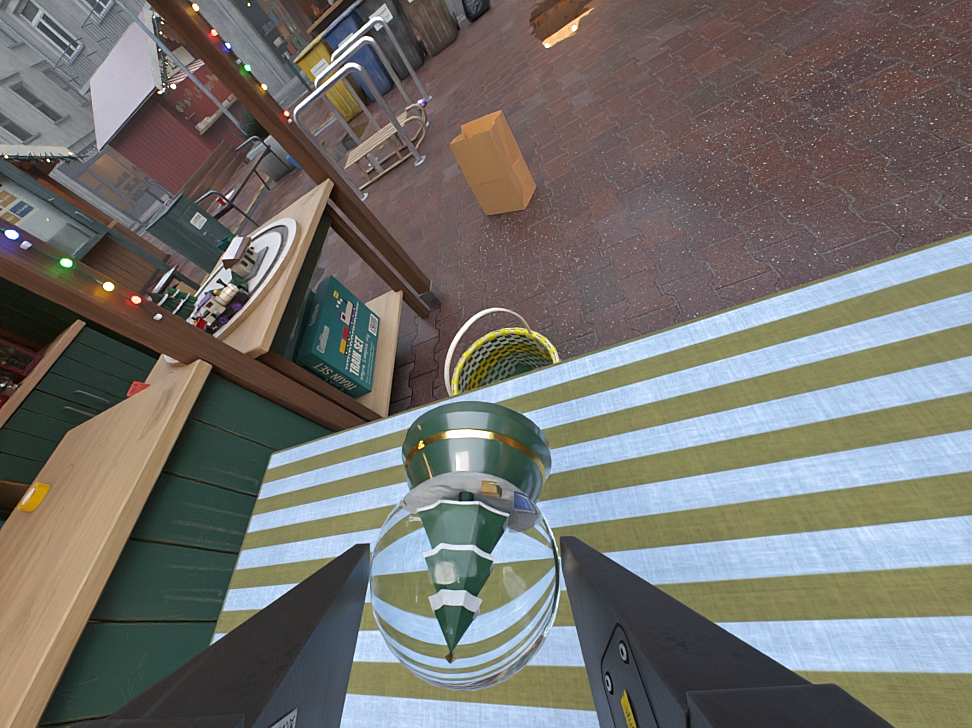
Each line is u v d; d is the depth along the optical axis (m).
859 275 0.322
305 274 1.206
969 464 0.234
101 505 0.608
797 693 0.056
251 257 1.168
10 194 3.056
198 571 0.649
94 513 0.606
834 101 1.319
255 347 0.884
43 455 1.662
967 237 0.296
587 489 0.345
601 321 1.339
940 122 1.092
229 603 0.504
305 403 0.939
